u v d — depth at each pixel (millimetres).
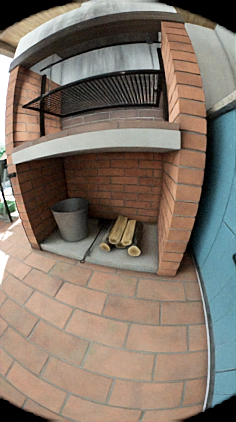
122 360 280
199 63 414
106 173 1036
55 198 1044
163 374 196
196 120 322
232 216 327
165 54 255
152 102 693
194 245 661
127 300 559
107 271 744
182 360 235
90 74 666
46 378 154
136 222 1016
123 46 452
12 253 831
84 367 242
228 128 285
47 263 782
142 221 1149
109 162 988
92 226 1123
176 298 534
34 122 636
